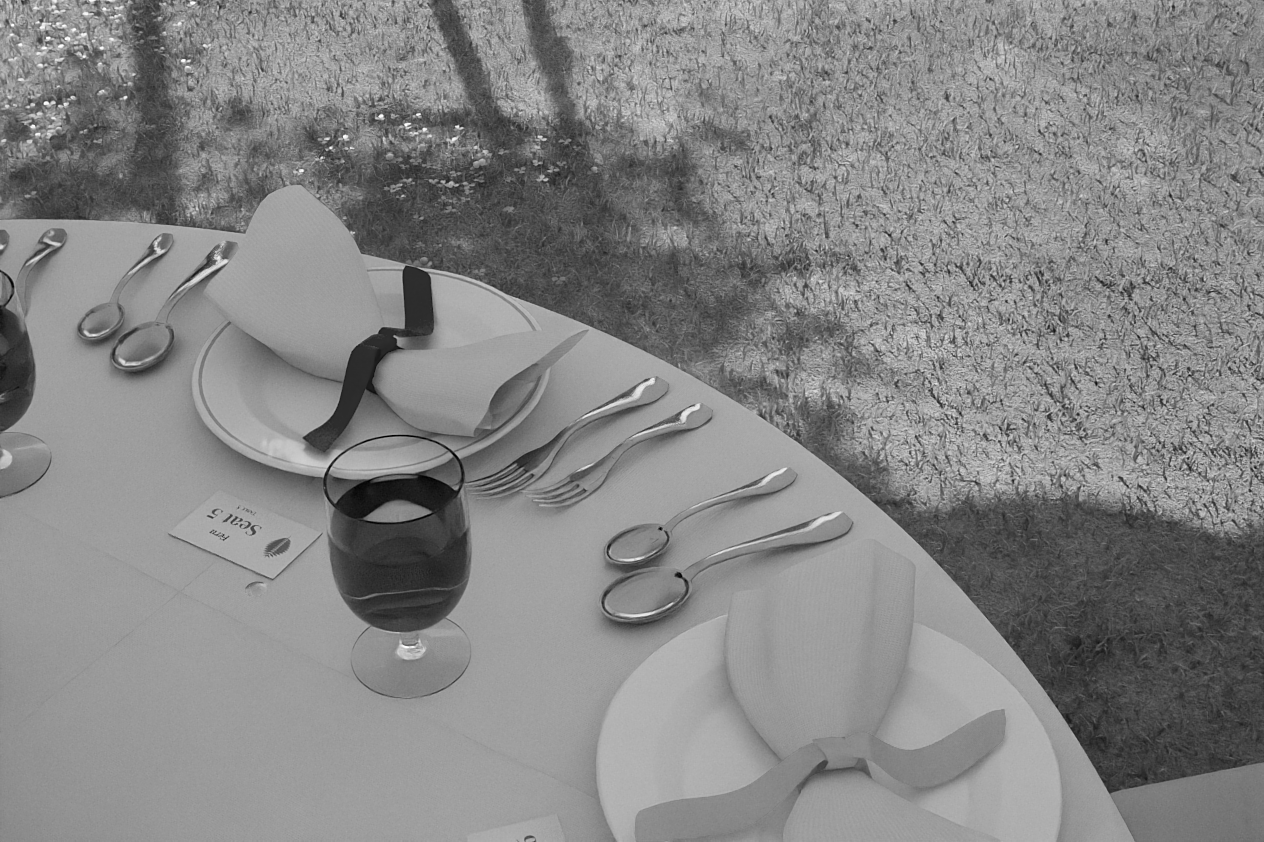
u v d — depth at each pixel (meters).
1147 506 2.335
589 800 0.965
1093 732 2.006
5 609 1.079
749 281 2.756
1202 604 2.188
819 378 2.555
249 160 3.045
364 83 3.274
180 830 0.946
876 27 3.477
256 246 1.283
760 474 1.186
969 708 0.996
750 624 1.017
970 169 3.029
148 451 1.202
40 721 1.007
